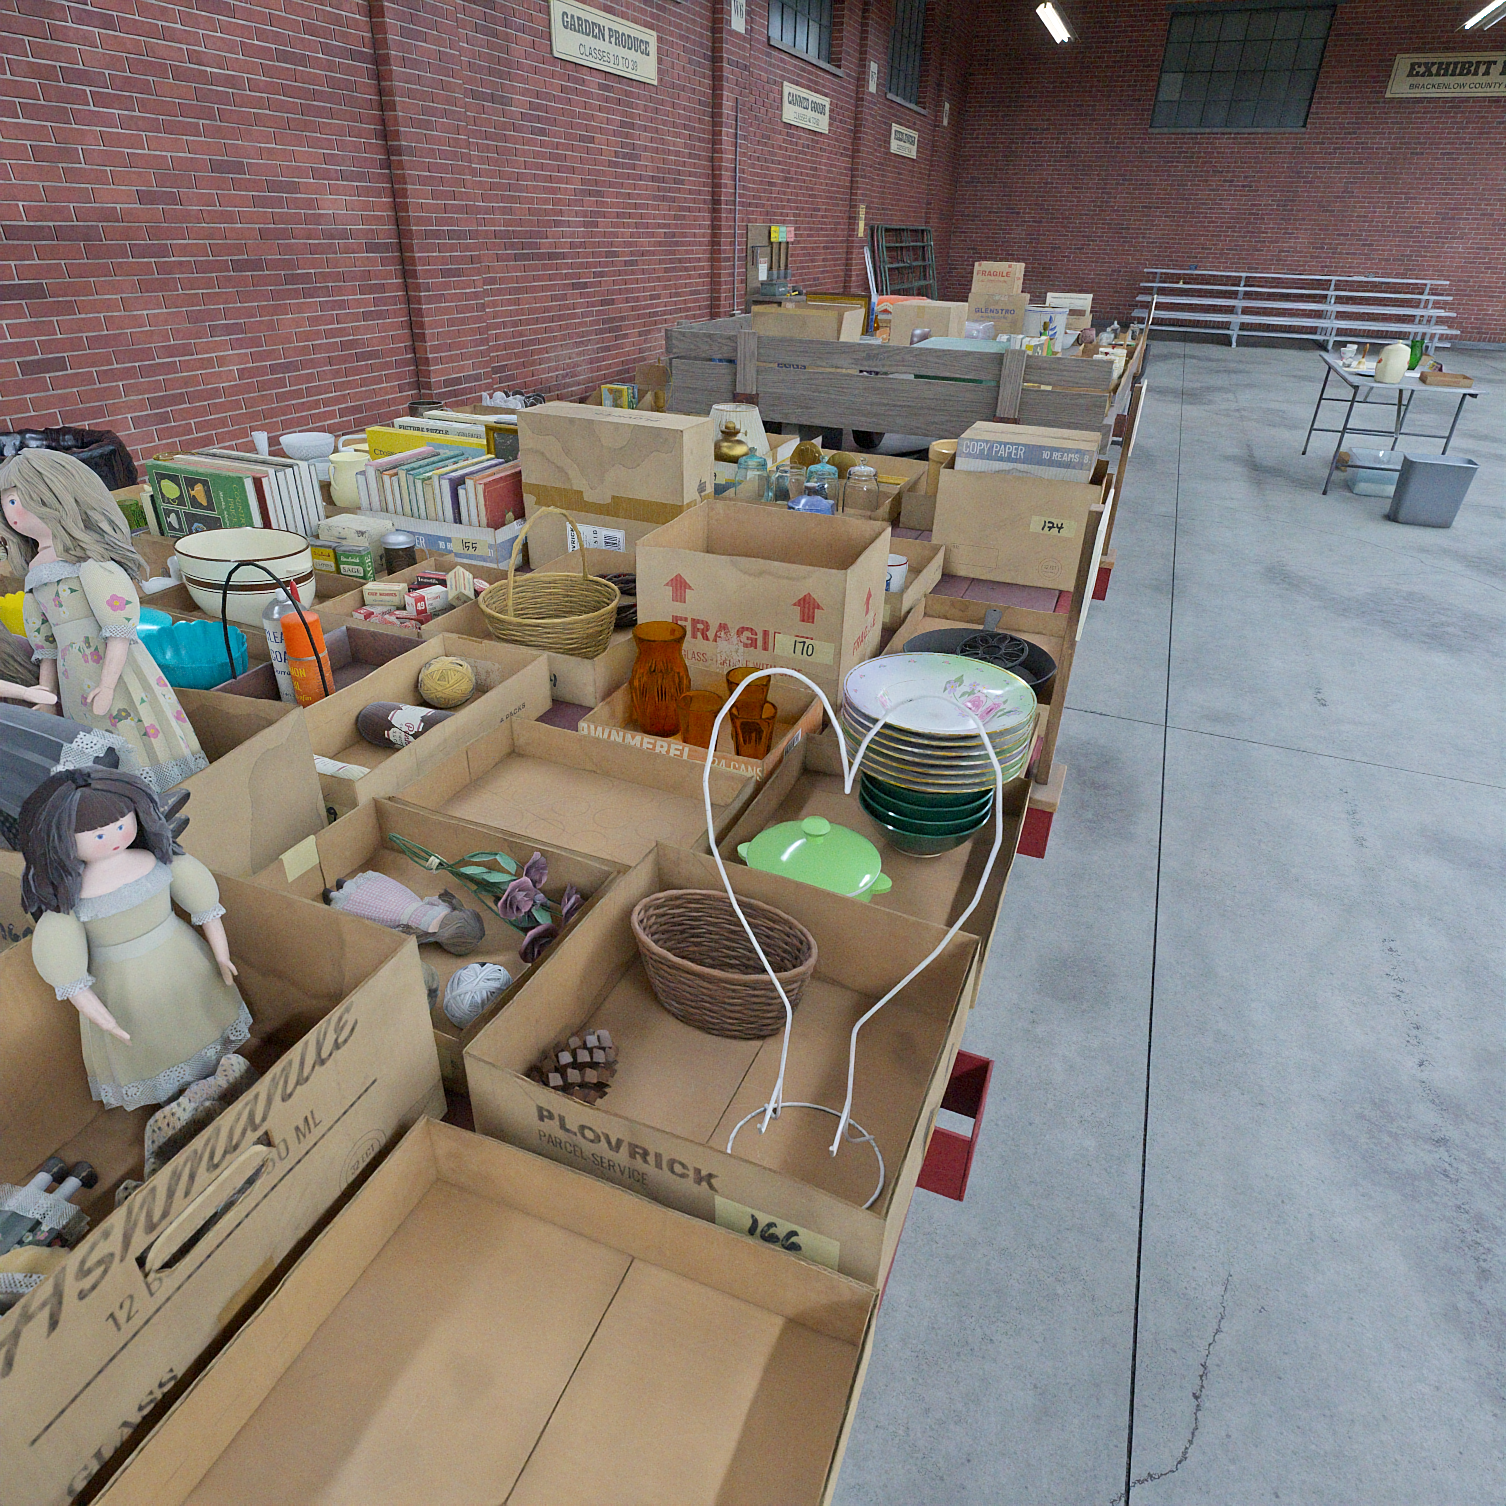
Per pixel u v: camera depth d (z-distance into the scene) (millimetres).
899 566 2042
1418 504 5775
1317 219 15841
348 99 4931
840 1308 680
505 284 6375
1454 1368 1461
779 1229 702
